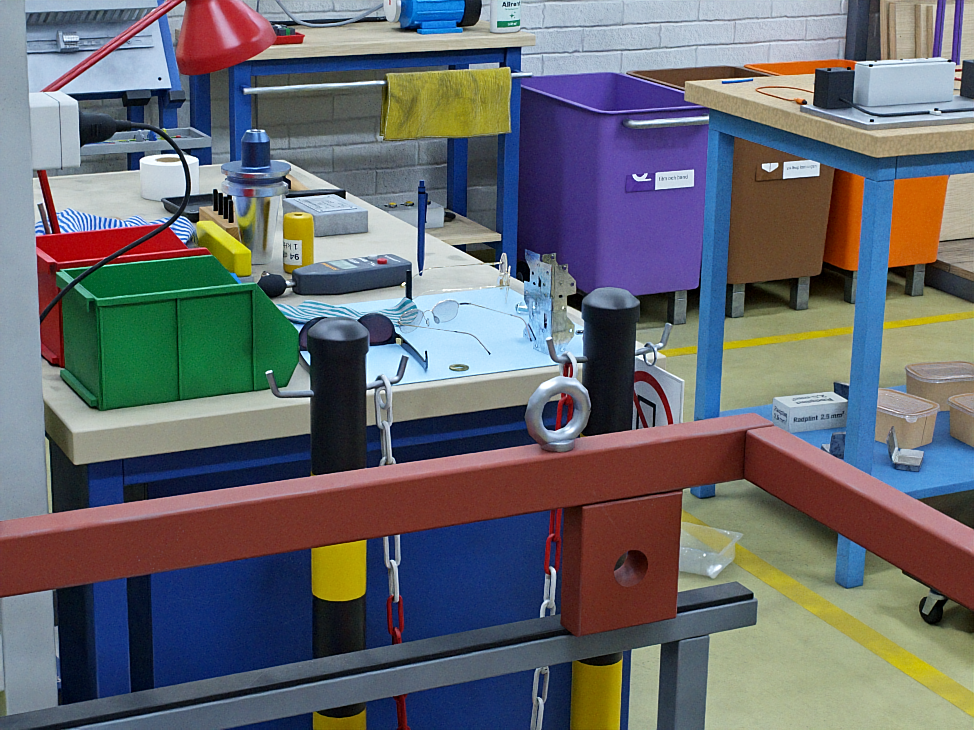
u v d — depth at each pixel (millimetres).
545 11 5843
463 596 2557
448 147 5761
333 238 3086
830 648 3598
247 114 5092
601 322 2253
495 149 5893
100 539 1826
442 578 2535
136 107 5236
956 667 3530
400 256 2983
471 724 2616
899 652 3585
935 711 3365
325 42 5144
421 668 2047
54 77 4810
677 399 2272
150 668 2404
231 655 2433
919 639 3641
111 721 1911
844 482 1964
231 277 2446
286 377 2361
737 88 4041
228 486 2370
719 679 3469
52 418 2278
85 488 2259
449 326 2620
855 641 3628
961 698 3413
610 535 2073
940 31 5896
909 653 3582
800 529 4151
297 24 5447
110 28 4902
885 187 3637
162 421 2241
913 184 5808
